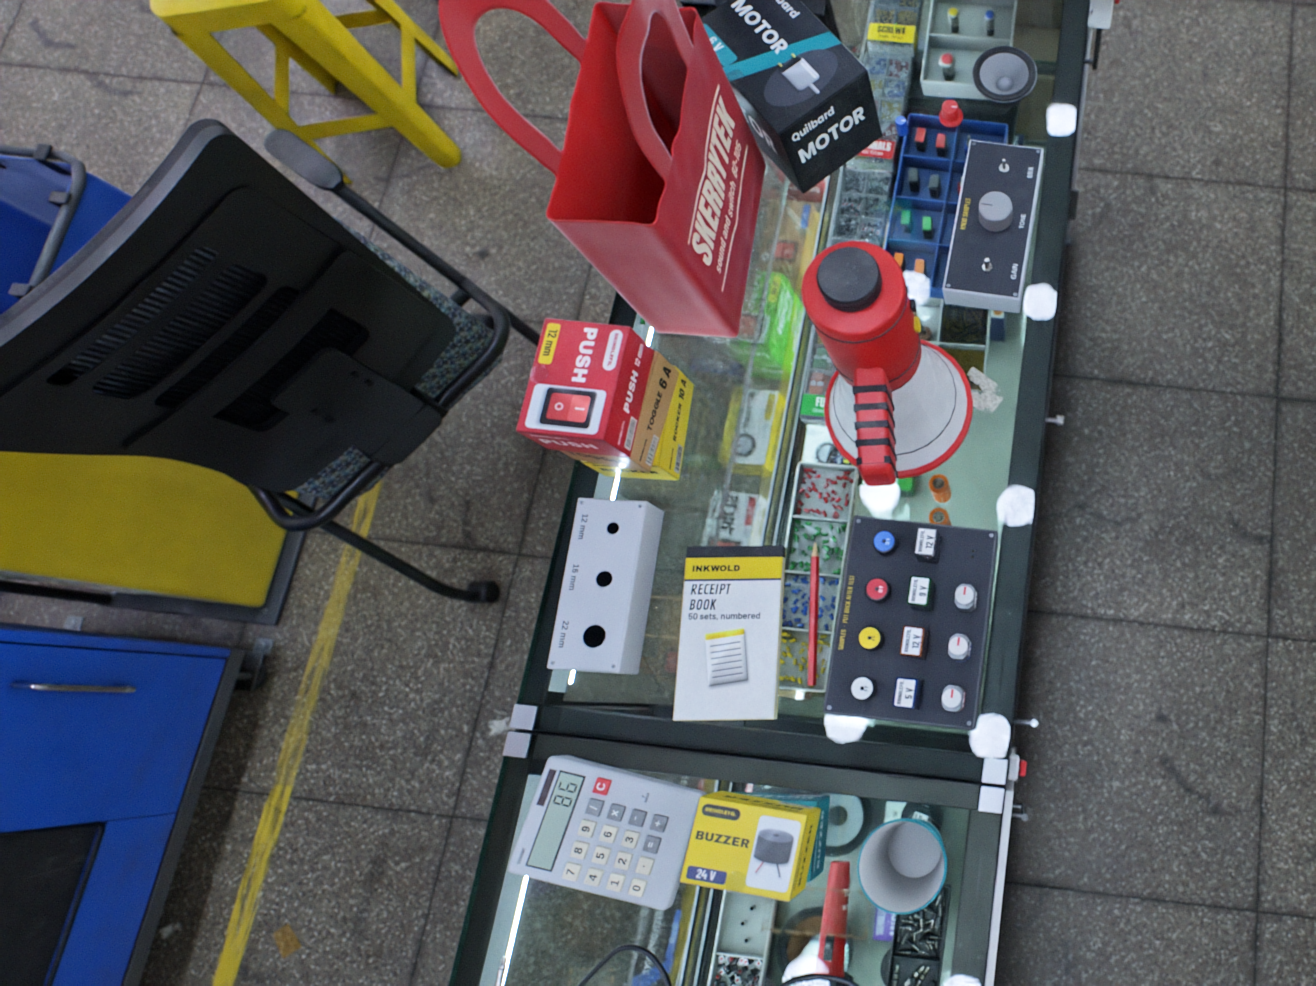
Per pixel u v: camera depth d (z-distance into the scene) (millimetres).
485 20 2032
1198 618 1693
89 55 2007
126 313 848
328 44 1606
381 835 1594
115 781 1377
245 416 1163
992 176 807
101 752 1352
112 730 1365
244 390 1072
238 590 1624
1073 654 1676
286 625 1688
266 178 903
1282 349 1831
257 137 1955
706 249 709
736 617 728
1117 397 1805
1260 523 1740
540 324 1844
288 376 1171
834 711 695
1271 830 1598
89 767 1336
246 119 1966
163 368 993
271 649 1677
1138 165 1939
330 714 1647
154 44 2015
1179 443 1780
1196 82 1992
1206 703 1654
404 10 2039
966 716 694
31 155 1294
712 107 704
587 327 655
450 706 1651
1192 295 1862
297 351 1160
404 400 1256
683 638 724
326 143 1951
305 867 1581
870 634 693
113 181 1927
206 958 1543
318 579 1710
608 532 716
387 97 1741
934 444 751
